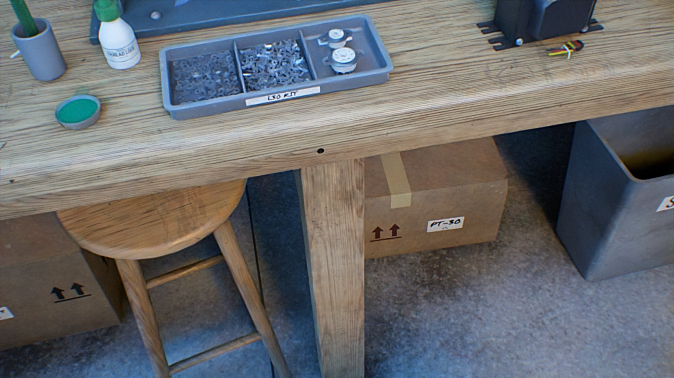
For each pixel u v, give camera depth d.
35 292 1.373
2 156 0.648
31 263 1.302
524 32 0.721
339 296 1.108
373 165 1.520
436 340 1.473
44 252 1.310
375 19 0.783
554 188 1.764
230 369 1.445
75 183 0.661
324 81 0.674
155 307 1.559
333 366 1.302
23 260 1.299
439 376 1.415
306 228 0.954
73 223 0.949
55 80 0.727
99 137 0.661
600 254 1.454
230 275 1.613
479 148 1.544
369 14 0.791
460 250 1.638
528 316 1.505
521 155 1.852
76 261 1.330
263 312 1.220
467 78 0.702
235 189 0.982
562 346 1.452
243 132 0.663
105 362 1.467
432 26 0.769
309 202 0.905
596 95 0.720
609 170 1.308
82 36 0.782
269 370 1.439
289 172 1.841
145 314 1.086
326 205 0.918
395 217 1.520
